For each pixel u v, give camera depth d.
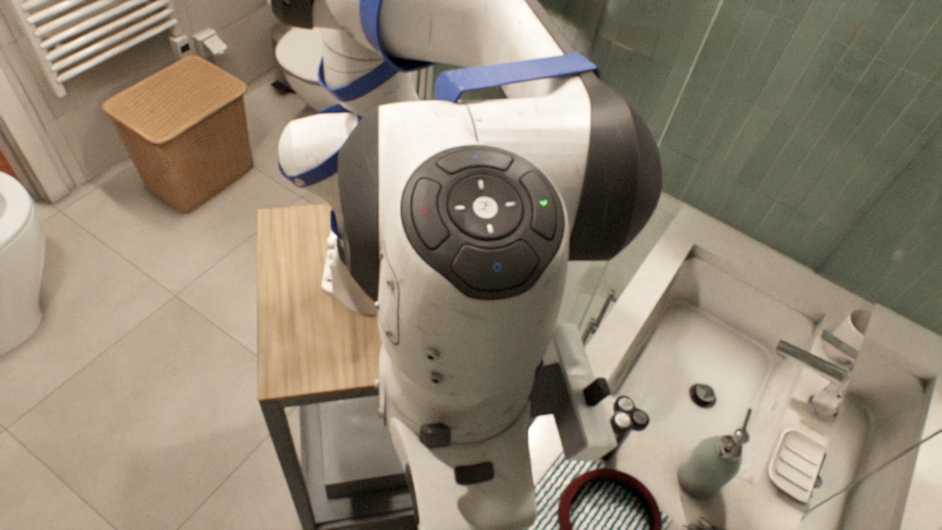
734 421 1.366
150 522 1.771
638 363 1.427
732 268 1.419
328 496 1.700
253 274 2.297
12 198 1.856
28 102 2.129
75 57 2.090
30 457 1.840
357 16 0.483
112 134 2.456
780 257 1.438
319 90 2.335
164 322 2.144
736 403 1.393
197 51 2.576
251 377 2.060
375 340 1.153
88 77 2.255
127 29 2.200
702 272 1.470
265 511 1.821
